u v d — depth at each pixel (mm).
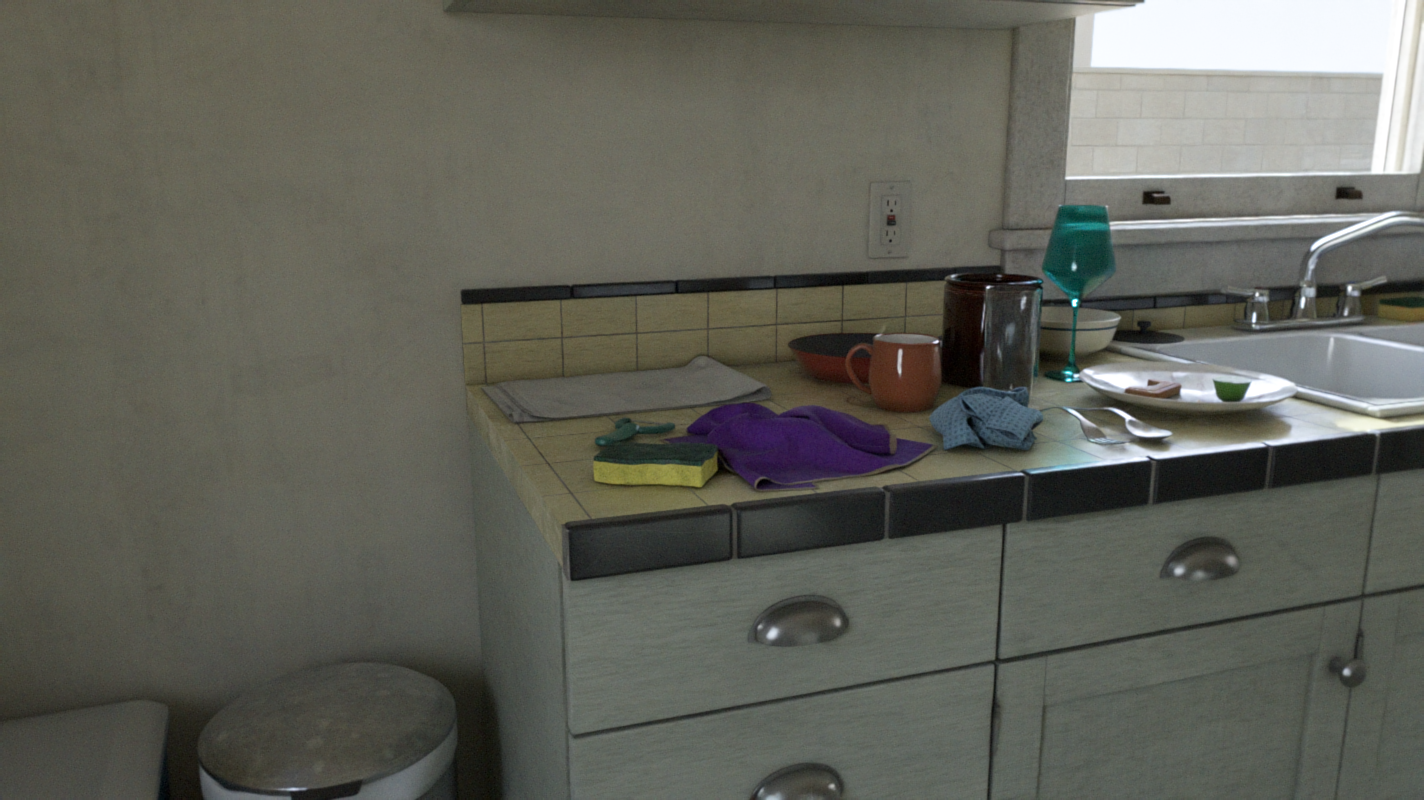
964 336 1473
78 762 1276
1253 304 1856
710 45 1554
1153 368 1496
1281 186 2002
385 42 1415
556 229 1538
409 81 1434
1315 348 1825
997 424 1170
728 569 1024
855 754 1117
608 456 1072
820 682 1085
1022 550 1132
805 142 1631
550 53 1485
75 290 1360
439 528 1574
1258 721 1310
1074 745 1223
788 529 1010
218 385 1437
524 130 1495
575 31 1489
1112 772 1250
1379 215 2060
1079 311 1752
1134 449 1186
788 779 1085
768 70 1589
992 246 1756
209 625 1498
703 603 1023
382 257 1470
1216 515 1208
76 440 1396
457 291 1512
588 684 1002
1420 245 2053
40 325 1355
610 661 1005
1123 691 1229
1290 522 1247
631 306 1583
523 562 1173
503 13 1451
